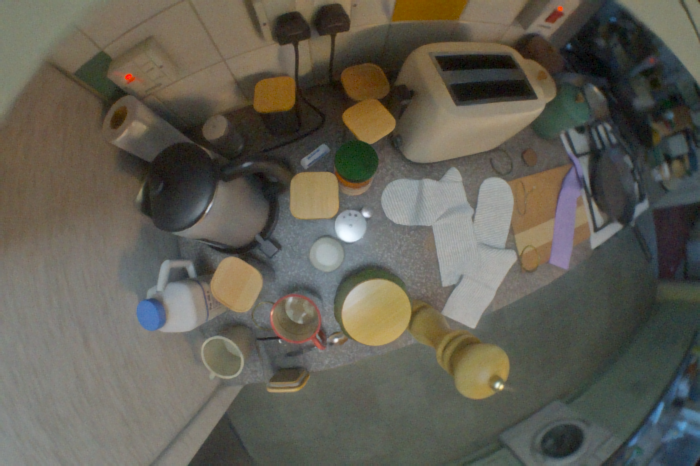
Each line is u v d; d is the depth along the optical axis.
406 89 0.346
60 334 0.159
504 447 1.154
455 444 1.310
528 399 1.333
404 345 0.480
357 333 0.373
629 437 0.470
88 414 0.145
